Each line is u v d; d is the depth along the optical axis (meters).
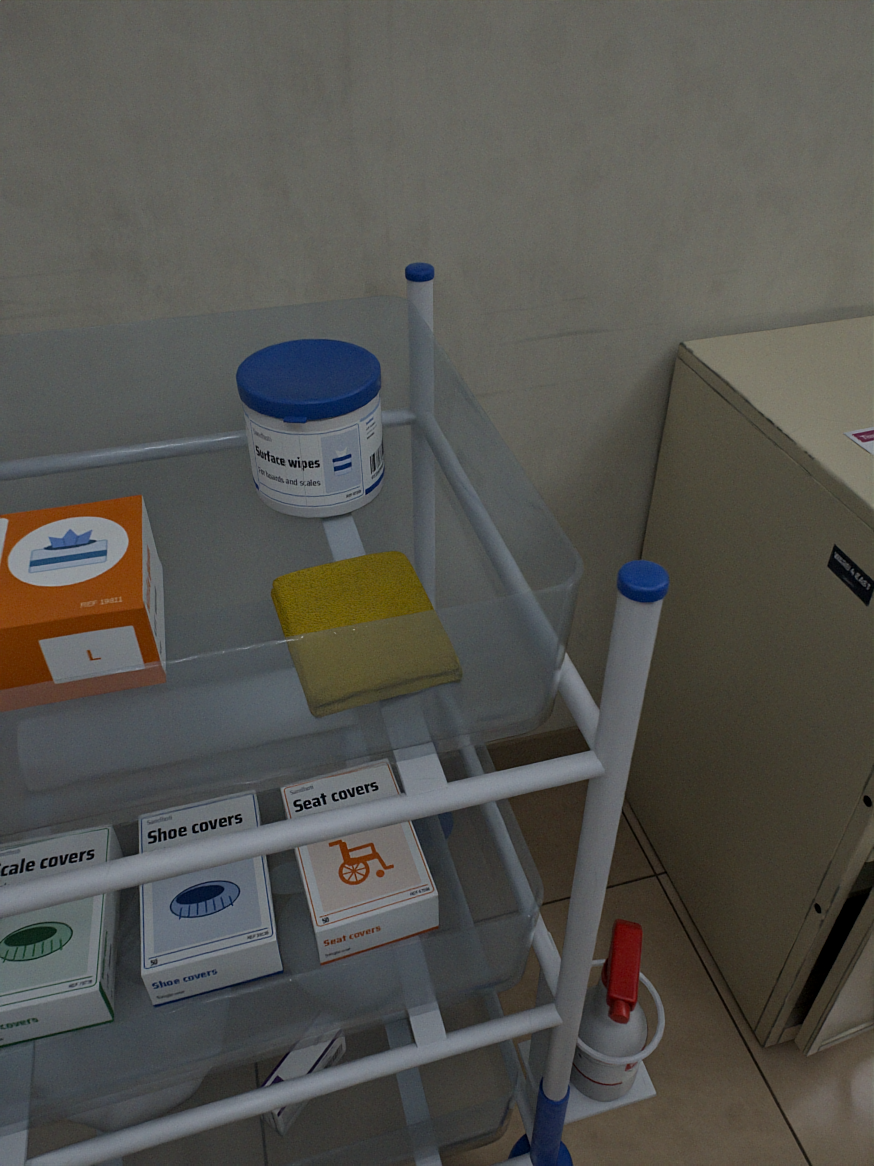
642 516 1.195
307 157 0.817
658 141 0.895
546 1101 0.791
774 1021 1.091
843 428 0.869
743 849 1.087
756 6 0.845
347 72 0.785
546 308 0.972
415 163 0.845
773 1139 1.066
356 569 0.609
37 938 0.691
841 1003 1.009
